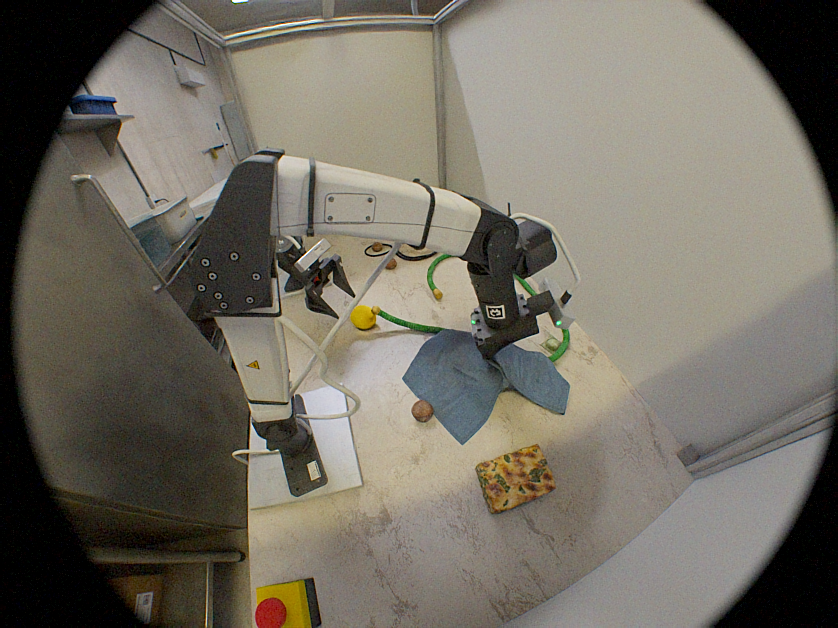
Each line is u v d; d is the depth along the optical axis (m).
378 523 0.337
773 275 0.193
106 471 0.326
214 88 2.330
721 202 0.232
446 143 1.015
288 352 0.602
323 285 0.634
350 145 0.931
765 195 0.180
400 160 1.045
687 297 0.322
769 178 0.170
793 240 0.165
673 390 0.374
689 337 0.330
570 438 0.416
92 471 0.298
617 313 0.483
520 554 0.291
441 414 0.474
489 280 0.311
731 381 0.266
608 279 0.485
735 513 0.160
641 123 0.296
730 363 0.265
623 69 0.278
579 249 0.543
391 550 0.307
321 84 0.730
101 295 0.425
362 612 0.241
